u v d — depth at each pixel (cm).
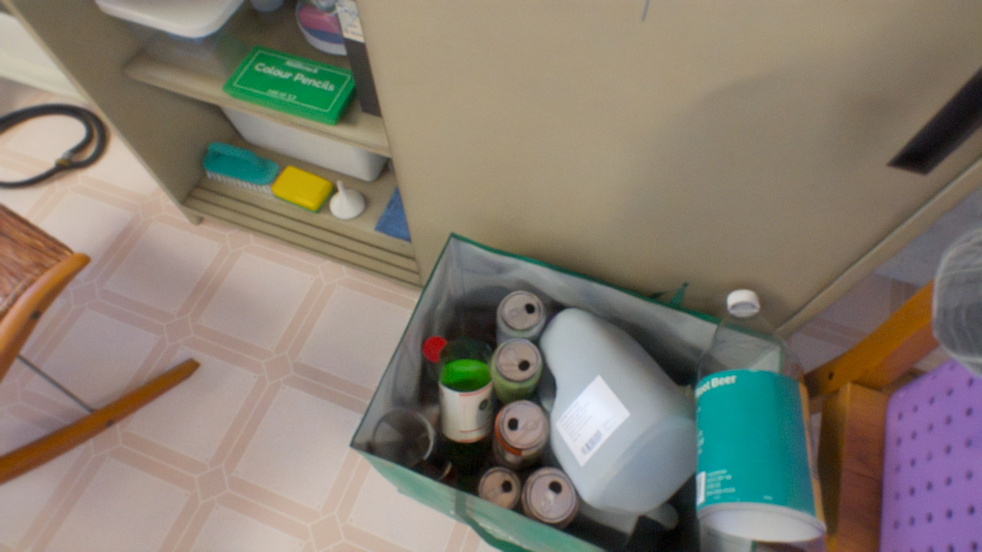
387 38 58.6
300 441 105.0
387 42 59.1
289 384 109.9
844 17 41.0
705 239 67.7
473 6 51.5
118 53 94.9
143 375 110.8
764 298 73.6
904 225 54.6
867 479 59.5
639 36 48.1
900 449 57.2
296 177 118.9
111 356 112.6
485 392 78.1
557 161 65.3
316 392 109.2
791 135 51.0
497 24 52.2
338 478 102.0
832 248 61.3
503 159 68.5
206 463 103.2
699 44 46.7
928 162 49.1
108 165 134.1
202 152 120.5
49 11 82.5
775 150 53.0
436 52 57.8
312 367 111.5
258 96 90.4
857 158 50.6
